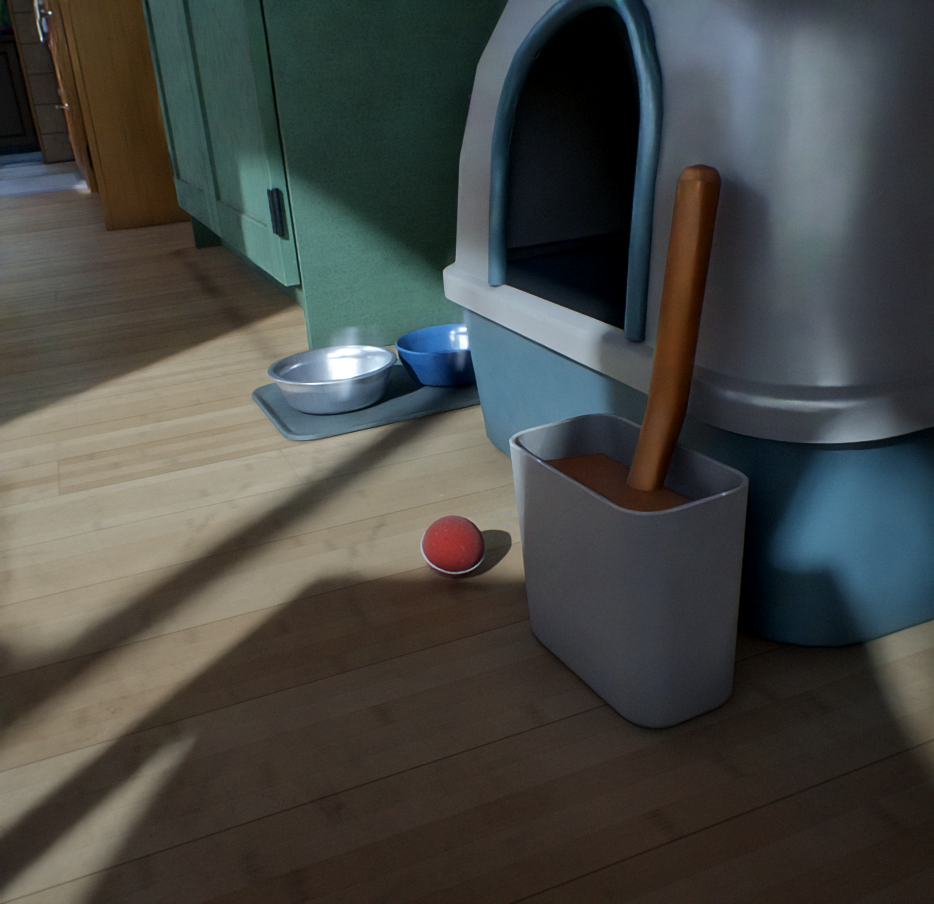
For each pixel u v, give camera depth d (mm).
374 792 461
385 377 990
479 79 746
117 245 2291
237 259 1952
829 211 445
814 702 496
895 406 458
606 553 462
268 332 1347
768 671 524
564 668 542
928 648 531
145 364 1242
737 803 434
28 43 5664
